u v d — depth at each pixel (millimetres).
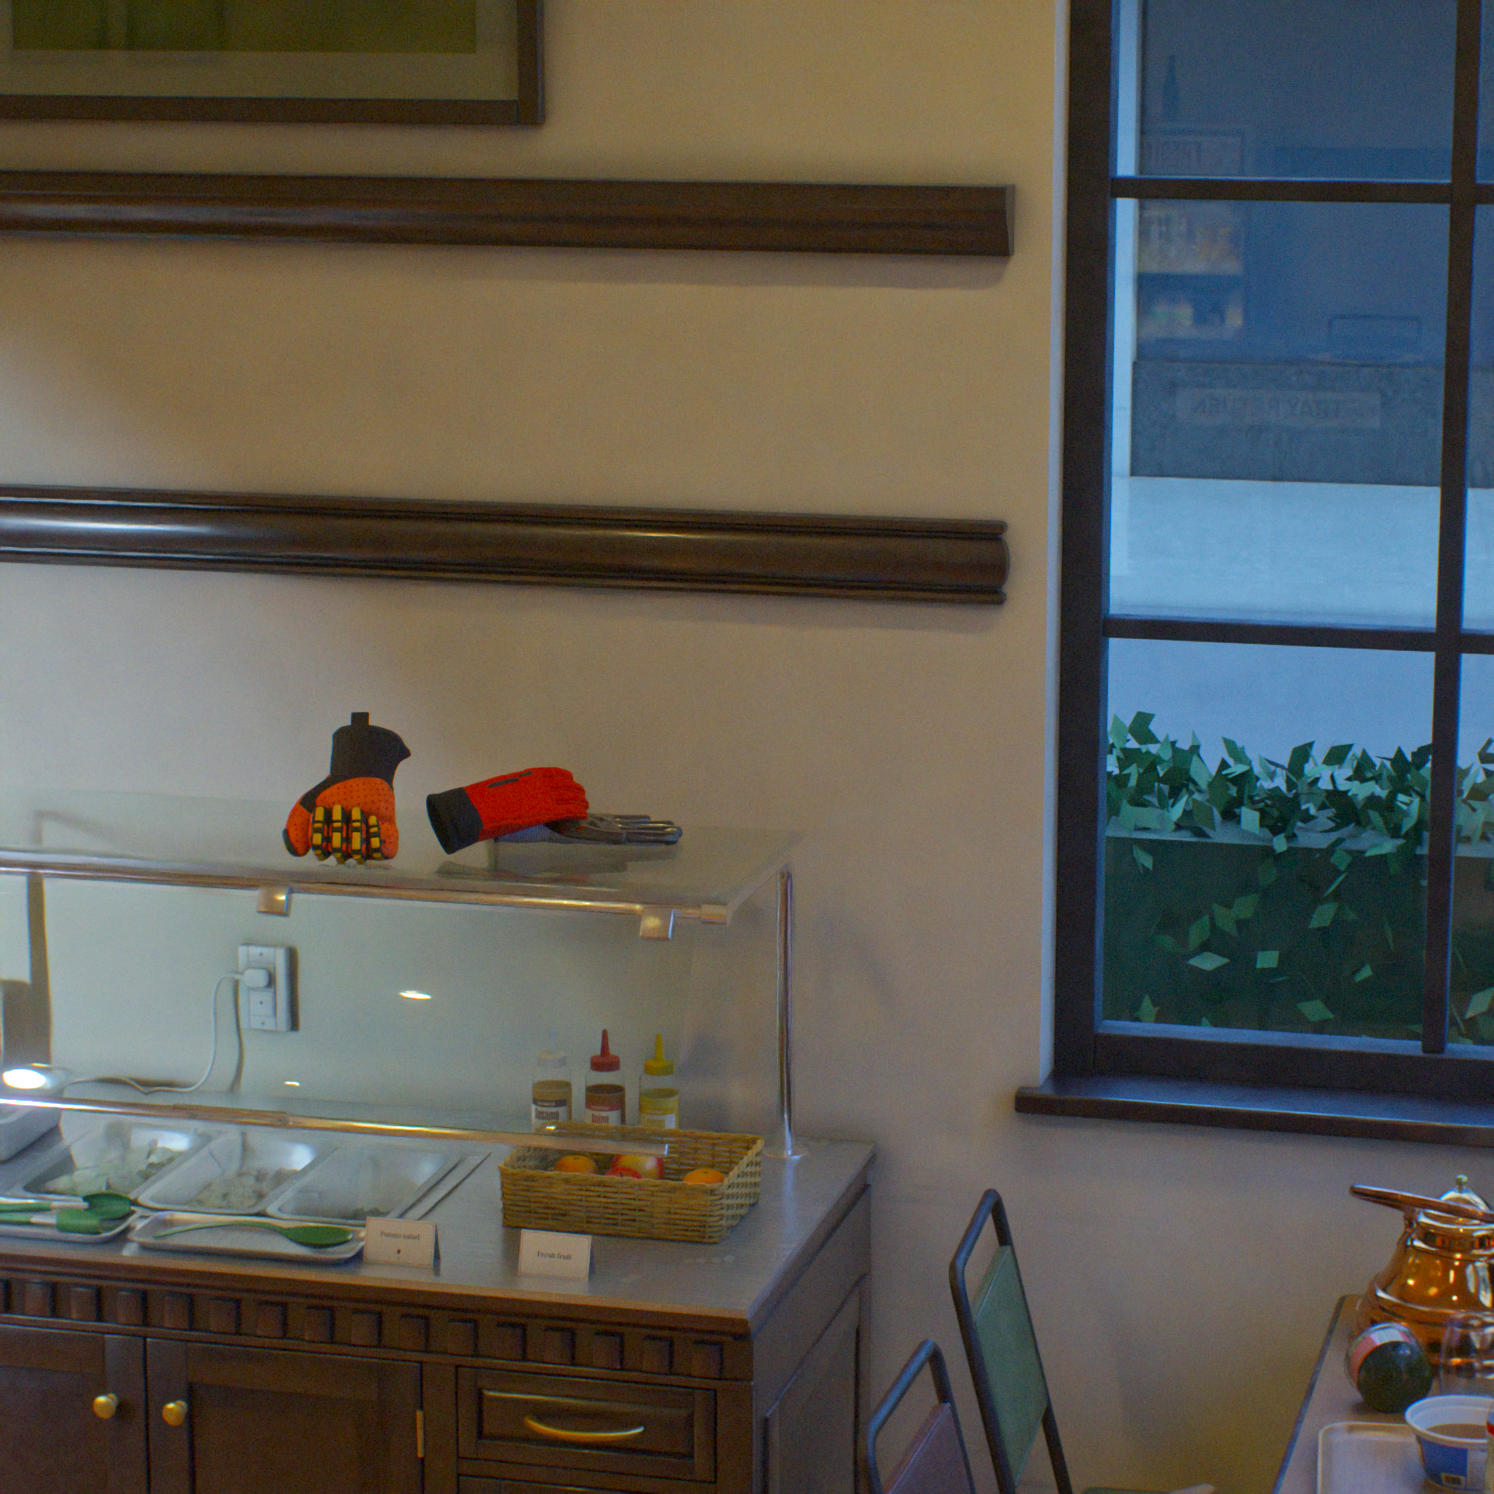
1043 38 5050
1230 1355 5325
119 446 5475
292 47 5289
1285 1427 5325
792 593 5253
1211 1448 5357
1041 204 5091
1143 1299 5341
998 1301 4994
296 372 5389
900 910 5321
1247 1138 5261
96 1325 4986
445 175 5276
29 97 5382
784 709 5308
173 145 5371
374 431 5377
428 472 5369
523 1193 5016
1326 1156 5239
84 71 5369
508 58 5218
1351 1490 4537
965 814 5273
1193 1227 5304
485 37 5220
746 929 5381
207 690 5512
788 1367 4959
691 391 5255
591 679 5368
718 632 5310
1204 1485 4927
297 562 5431
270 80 5306
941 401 5173
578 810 5177
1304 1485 4562
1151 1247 5324
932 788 5277
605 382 5283
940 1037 5341
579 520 5320
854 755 5295
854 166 5143
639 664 5346
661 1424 4822
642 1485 4845
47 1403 5030
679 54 5172
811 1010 5380
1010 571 5194
